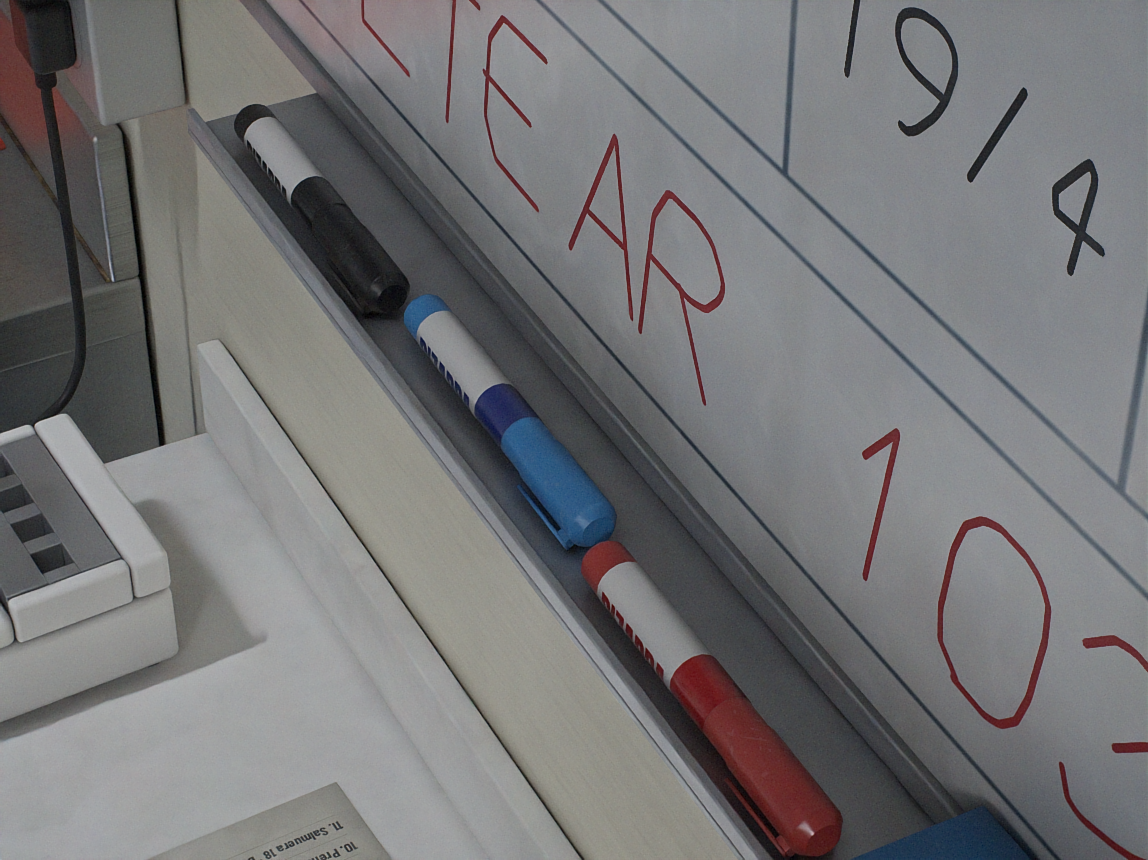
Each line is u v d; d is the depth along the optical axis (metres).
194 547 1.410
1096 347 0.650
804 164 0.758
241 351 1.431
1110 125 0.617
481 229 1.004
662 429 0.904
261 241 1.336
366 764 1.286
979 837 0.754
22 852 1.242
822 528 0.816
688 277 0.850
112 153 1.512
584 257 0.922
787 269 0.786
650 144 0.847
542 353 0.974
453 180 1.016
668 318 0.873
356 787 1.274
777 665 0.851
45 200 1.632
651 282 0.877
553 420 0.949
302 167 1.046
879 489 0.774
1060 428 0.675
